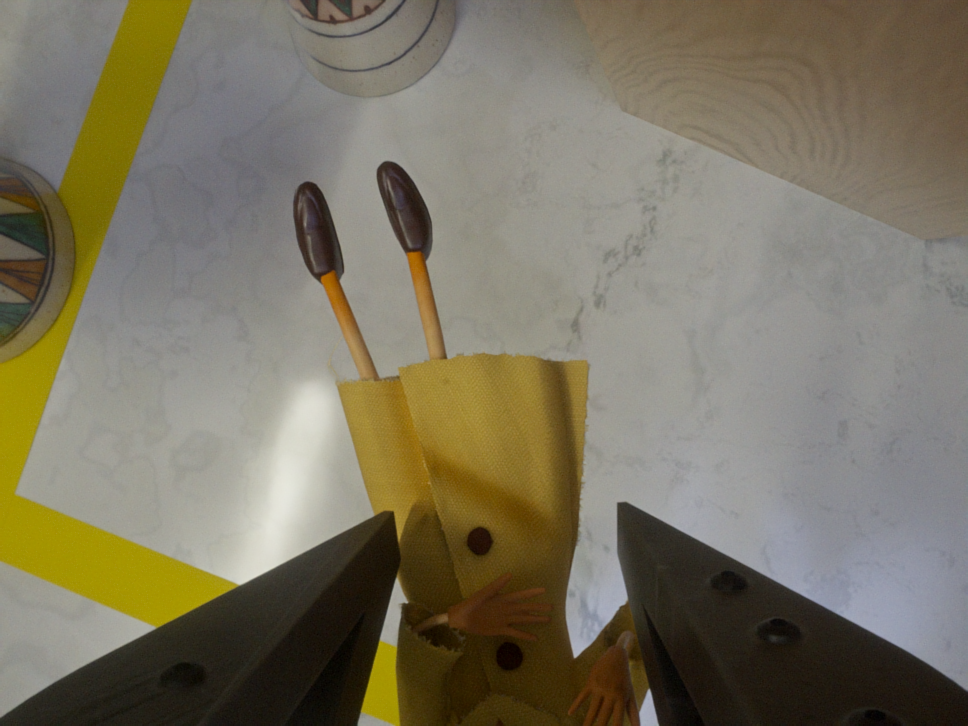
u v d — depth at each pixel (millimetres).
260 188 410
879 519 363
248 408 403
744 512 371
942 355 365
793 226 377
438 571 132
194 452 404
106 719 72
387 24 363
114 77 424
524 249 392
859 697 69
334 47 371
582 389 149
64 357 417
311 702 106
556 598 133
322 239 151
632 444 379
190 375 407
